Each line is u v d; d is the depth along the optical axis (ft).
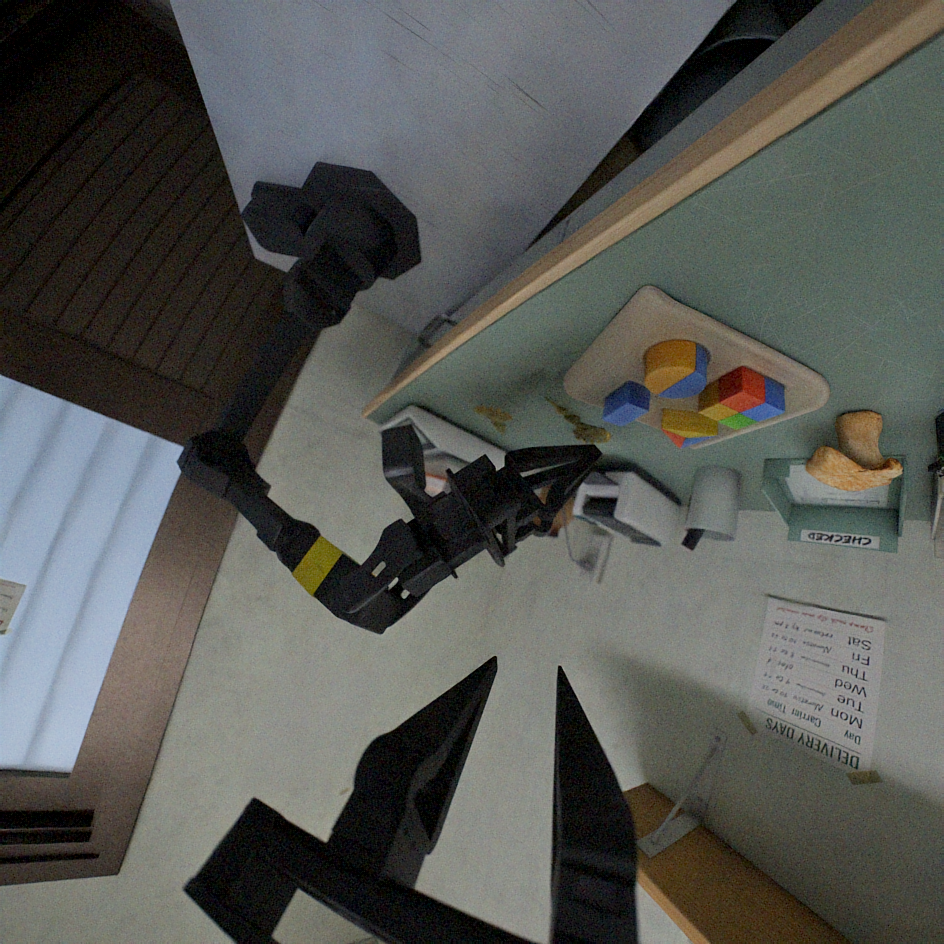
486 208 1.239
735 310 0.642
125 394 2.056
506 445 2.236
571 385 1.137
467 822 2.496
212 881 0.207
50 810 1.691
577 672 2.353
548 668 2.590
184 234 2.245
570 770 0.287
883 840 0.877
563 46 0.674
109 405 2.003
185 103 2.172
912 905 0.768
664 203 0.499
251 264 2.527
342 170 1.189
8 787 1.591
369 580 0.727
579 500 1.976
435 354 1.368
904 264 0.413
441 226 1.397
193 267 2.296
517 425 1.831
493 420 1.812
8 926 1.425
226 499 1.116
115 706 1.949
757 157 0.381
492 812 2.350
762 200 0.428
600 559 2.547
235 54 0.848
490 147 0.988
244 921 0.200
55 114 1.726
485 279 1.666
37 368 1.768
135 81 1.982
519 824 2.117
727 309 0.649
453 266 1.638
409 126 0.982
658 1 0.548
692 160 0.442
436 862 2.550
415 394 1.876
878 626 1.122
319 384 2.665
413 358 2.342
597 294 0.768
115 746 1.926
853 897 0.869
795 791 1.126
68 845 1.618
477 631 3.413
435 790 0.350
